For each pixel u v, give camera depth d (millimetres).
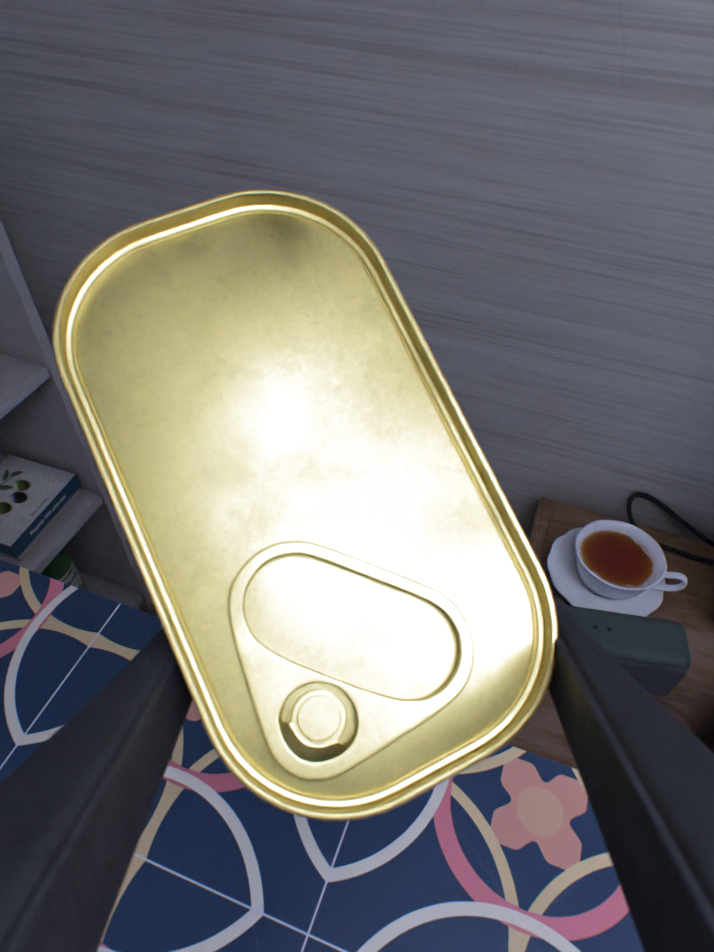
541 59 561
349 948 336
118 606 472
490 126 613
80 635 455
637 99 555
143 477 101
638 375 738
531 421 840
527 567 105
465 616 102
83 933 65
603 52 541
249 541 101
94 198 848
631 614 758
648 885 65
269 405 106
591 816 382
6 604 471
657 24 515
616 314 697
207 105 701
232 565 100
